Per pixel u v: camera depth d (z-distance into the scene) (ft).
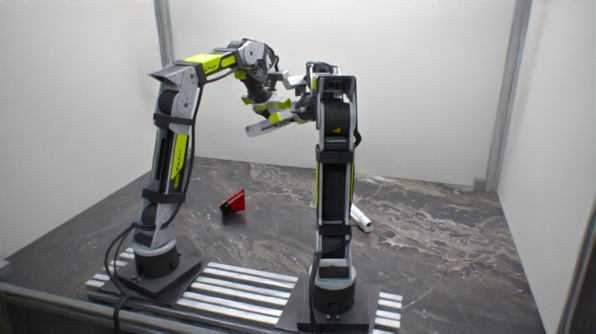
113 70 4.732
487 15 4.466
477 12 4.483
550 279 2.886
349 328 2.675
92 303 3.137
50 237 4.002
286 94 5.393
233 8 5.197
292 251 3.790
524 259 3.553
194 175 5.430
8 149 3.600
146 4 5.169
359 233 4.085
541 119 3.484
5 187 3.608
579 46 2.796
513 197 4.149
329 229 2.658
